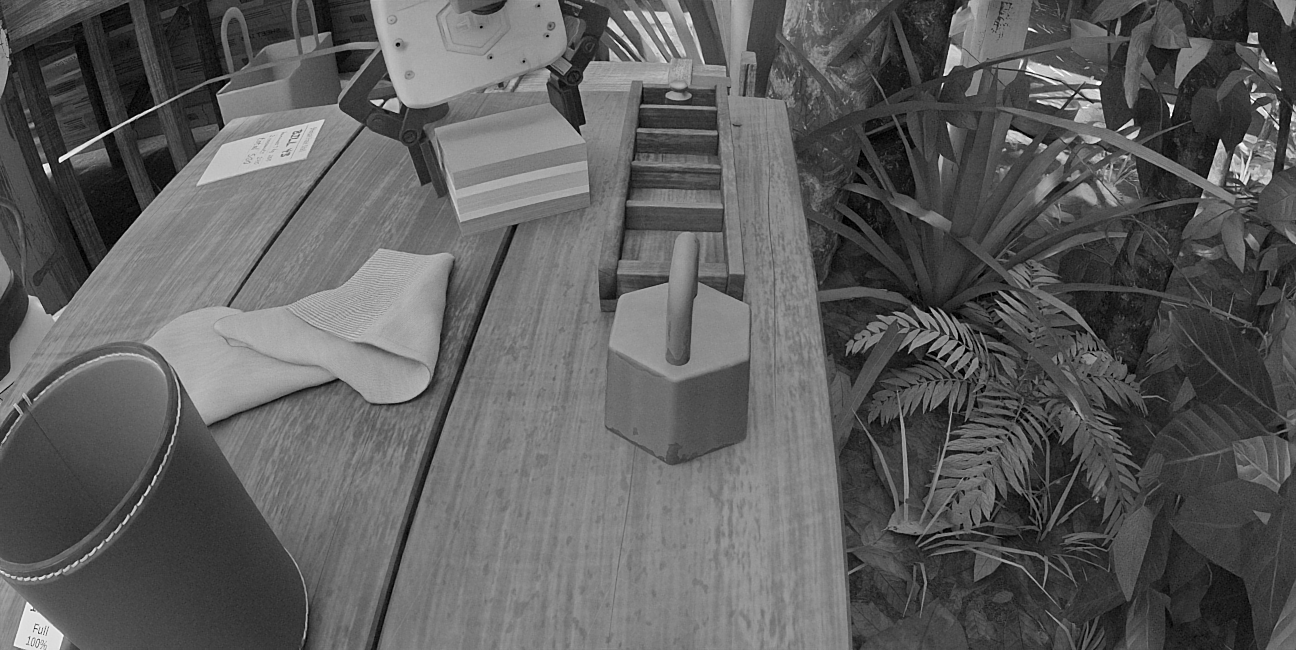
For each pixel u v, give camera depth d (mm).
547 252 391
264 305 366
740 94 896
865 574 1135
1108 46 1131
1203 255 1609
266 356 325
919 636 1042
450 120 509
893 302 1582
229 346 338
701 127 472
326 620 246
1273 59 683
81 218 1468
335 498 283
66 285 1471
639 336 278
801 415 314
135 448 214
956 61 2748
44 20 981
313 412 314
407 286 354
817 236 1556
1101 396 1177
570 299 364
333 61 1103
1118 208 1211
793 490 288
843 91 1318
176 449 163
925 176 1421
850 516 1207
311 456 297
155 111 2195
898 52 1407
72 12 986
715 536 274
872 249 1451
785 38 1217
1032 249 1186
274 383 310
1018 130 2293
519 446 302
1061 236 1111
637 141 442
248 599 200
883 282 1634
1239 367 514
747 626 249
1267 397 487
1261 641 475
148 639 164
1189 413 561
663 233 388
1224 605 800
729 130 436
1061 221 1877
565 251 391
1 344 403
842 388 1299
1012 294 1376
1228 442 526
